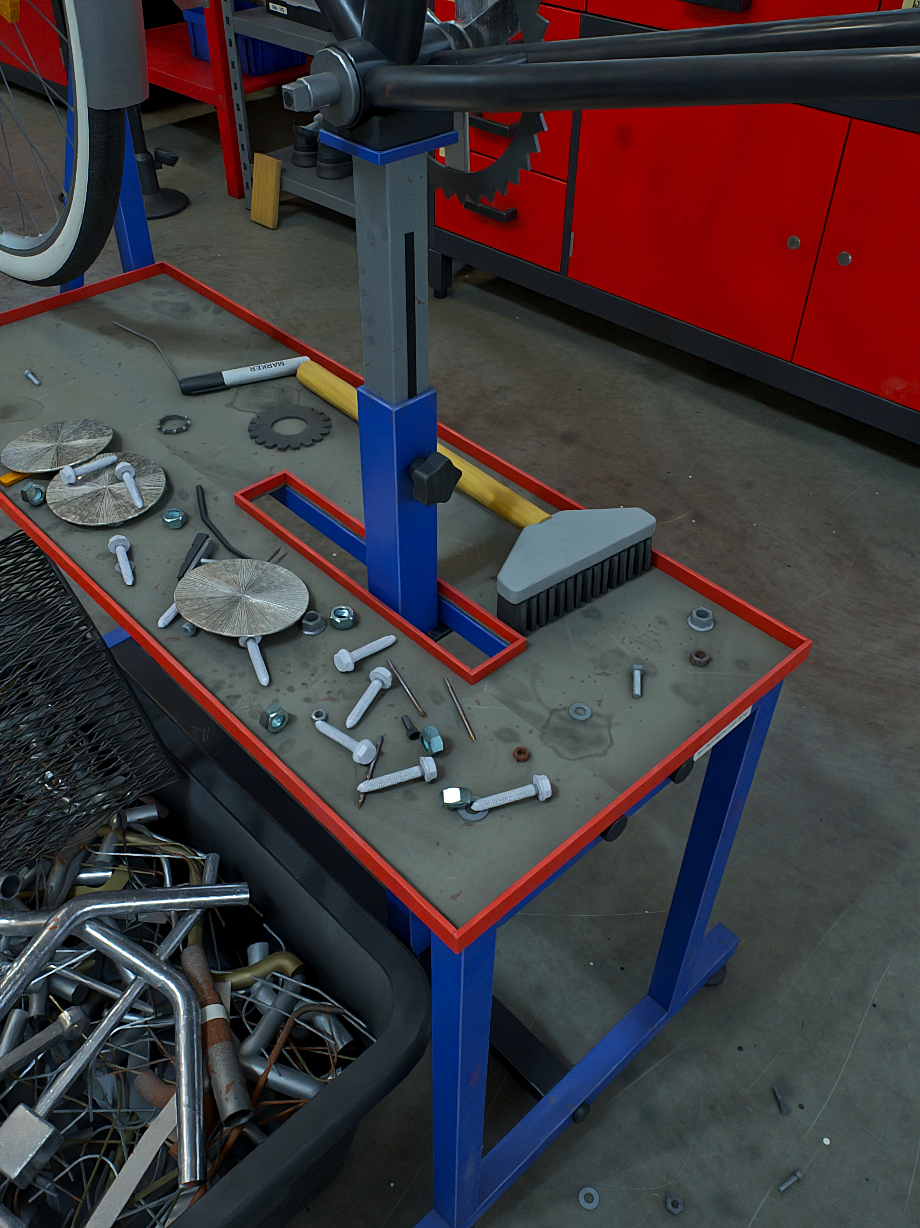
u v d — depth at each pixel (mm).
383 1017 898
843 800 1404
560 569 792
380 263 638
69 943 1017
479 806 674
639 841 1351
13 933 929
